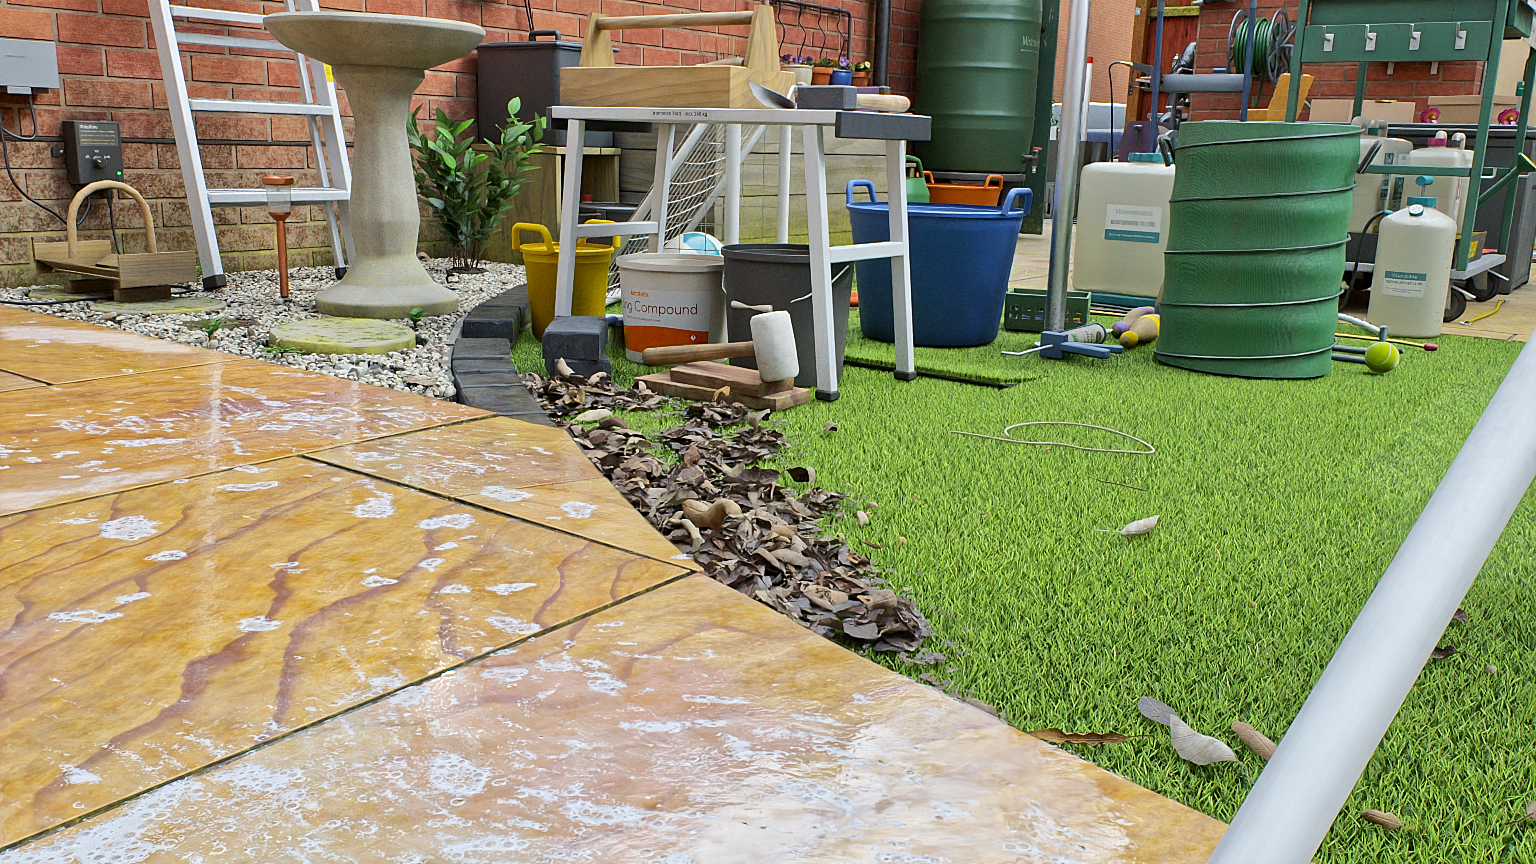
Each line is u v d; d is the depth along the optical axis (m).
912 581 1.292
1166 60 10.358
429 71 3.786
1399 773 0.919
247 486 1.289
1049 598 1.250
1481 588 1.321
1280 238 2.432
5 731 0.761
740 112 2.155
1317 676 1.079
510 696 0.822
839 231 4.324
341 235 3.631
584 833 0.663
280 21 2.458
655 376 2.205
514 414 1.757
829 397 2.140
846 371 2.443
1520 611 1.273
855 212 2.802
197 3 3.182
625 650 0.900
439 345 2.332
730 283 2.280
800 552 1.279
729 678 0.857
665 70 2.271
